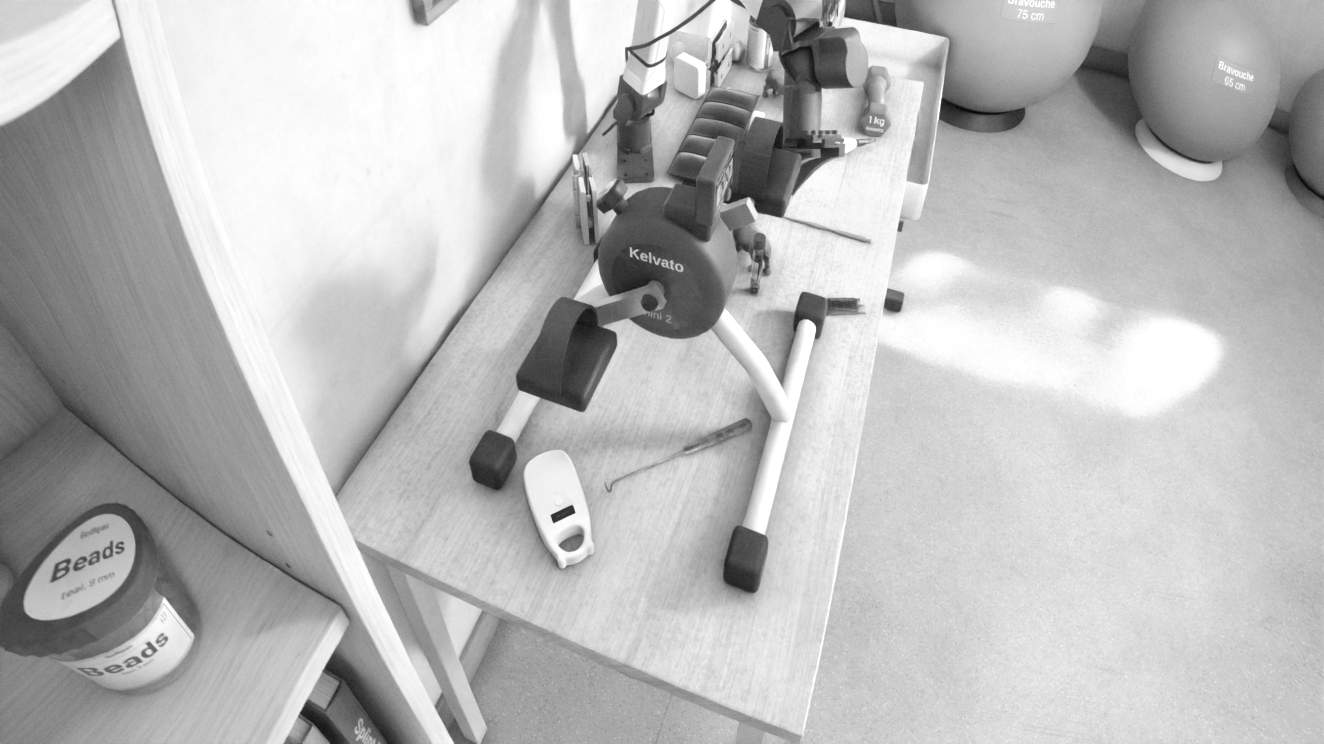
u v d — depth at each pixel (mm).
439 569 885
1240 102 2385
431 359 1134
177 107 255
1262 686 1437
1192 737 1364
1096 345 2154
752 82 1665
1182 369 2087
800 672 814
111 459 487
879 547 1719
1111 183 2694
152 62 239
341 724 509
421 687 530
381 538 909
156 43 239
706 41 1790
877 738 1431
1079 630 1567
